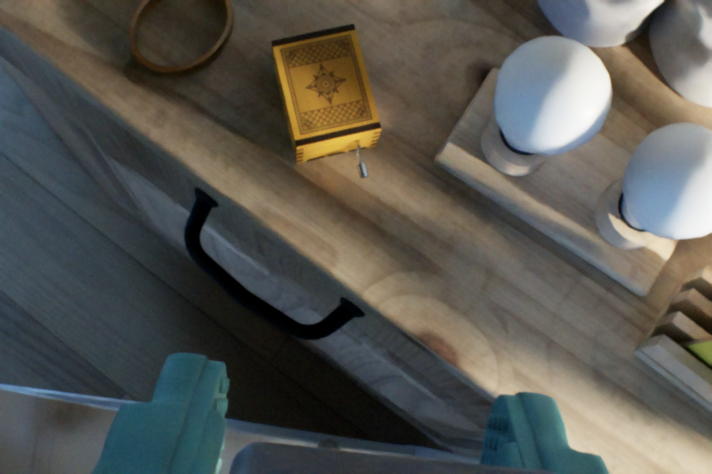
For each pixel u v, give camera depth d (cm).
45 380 140.6
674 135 48.4
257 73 59.9
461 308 58.4
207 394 16.5
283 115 59.6
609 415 58.0
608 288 59.4
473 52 61.3
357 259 58.4
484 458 18.6
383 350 81.7
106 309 143.2
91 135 86.4
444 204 59.4
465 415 84.4
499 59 61.3
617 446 57.8
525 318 58.6
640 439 57.9
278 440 62.5
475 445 105.3
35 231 144.3
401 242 58.8
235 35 60.2
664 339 55.0
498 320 58.5
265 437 62.5
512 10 62.0
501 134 56.9
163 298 144.2
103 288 143.7
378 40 60.9
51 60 59.0
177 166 60.0
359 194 59.1
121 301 143.6
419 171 59.7
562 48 48.2
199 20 60.2
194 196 75.5
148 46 59.6
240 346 144.0
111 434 14.7
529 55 48.4
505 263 59.1
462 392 72.8
